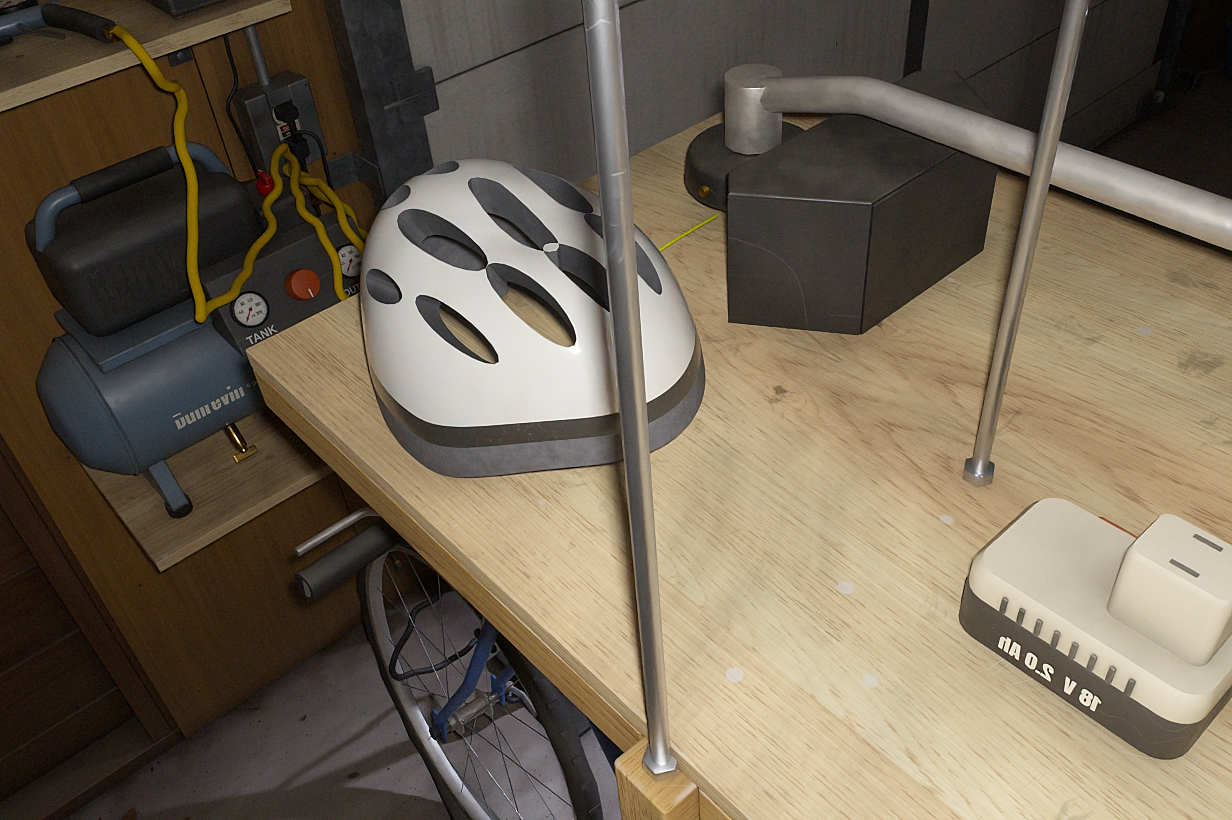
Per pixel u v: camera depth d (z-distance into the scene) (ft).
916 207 2.317
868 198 2.214
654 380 1.992
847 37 7.783
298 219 4.964
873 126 2.444
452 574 2.141
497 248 2.040
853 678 1.751
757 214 2.281
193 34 4.052
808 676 1.760
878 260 2.314
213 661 6.714
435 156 5.857
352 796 6.499
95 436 4.561
